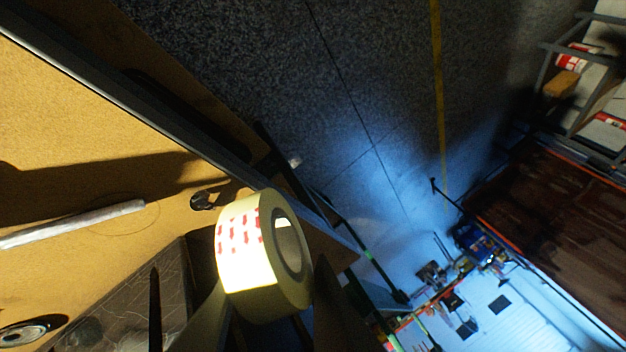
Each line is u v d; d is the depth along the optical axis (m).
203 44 0.866
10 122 0.169
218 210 0.319
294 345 0.326
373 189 2.172
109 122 0.198
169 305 0.251
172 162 0.246
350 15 1.064
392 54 1.316
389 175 2.155
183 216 0.296
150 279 0.277
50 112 0.177
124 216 0.258
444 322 7.780
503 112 2.508
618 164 2.136
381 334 1.055
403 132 1.838
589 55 1.759
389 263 4.088
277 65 1.045
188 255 0.287
